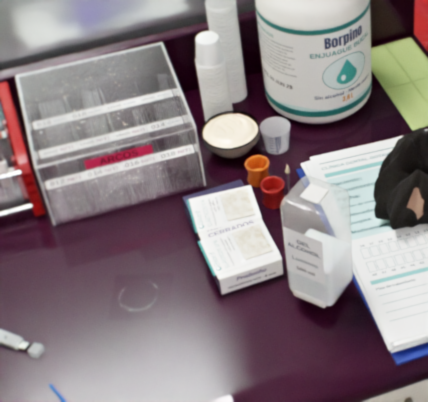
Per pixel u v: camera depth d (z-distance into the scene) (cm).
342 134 143.7
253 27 148.9
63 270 126.8
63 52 143.3
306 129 144.8
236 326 119.5
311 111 142.5
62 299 123.4
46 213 134.3
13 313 122.1
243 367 115.2
